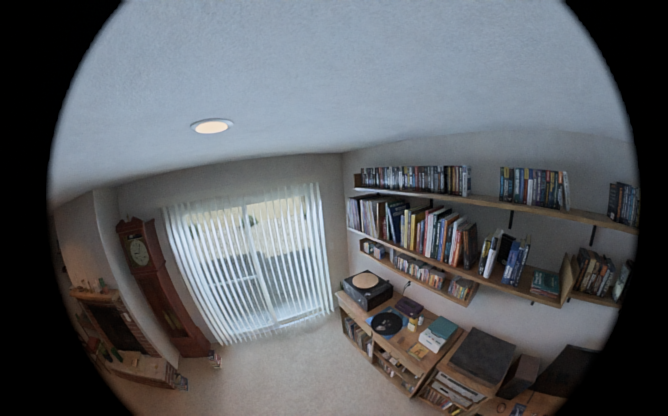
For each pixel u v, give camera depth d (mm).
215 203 1509
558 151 401
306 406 928
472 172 962
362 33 200
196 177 1450
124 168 475
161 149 530
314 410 884
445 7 106
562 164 392
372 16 157
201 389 712
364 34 203
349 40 220
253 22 135
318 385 1225
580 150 251
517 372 316
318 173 2227
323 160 2240
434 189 1106
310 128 865
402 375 1019
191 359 1087
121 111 126
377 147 1741
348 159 2236
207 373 997
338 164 2363
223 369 1167
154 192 1158
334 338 1976
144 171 788
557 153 410
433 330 1012
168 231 1209
